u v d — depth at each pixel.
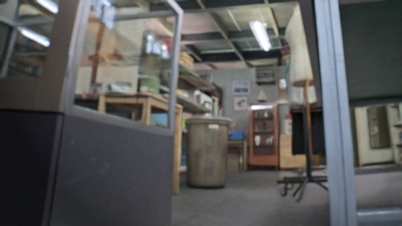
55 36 0.713
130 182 0.858
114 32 3.384
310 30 0.968
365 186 2.937
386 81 1.758
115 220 0.757
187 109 5.557
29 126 0.624
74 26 0.716
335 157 0.571
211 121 3.457
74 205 0.625
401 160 5.511
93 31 3.432
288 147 7.420
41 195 0.558
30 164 0.588
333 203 0.537
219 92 8.360
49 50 0.699
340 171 0.567
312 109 3.605
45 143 0.603
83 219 0.644
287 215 1.694
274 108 7.918
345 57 1.297
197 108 5.624
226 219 1.596
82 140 0.689
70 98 0.671
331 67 0.653
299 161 7.246
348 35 1.068
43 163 0.586
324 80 0.635
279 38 7.598
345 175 0.554
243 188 3.298
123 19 1.432
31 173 0.580
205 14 6.861
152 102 2.363
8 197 0.565
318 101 2.159
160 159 1.062
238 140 7.387
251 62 10.153
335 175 0.557
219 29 7.059
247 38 7.575
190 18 7.038
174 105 1.237
